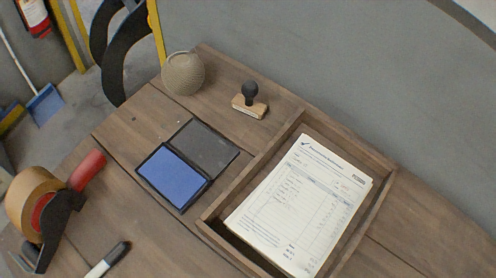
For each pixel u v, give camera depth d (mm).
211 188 463
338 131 474
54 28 1465
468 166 374
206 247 415
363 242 419
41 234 348
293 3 415
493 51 236
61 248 394
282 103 555
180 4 593
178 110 541
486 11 211
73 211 430
